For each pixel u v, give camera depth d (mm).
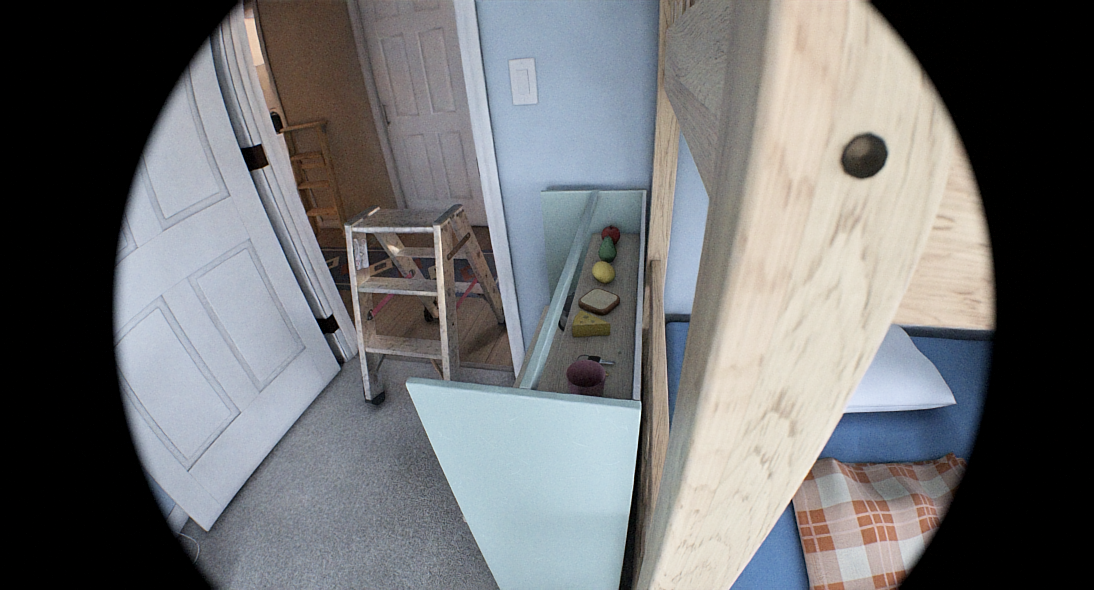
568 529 641
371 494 1331
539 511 622
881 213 104
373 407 1682
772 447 172
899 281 115
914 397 851
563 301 656
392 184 3211
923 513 620
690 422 185
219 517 1237
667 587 293
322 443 1527
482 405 484
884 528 631
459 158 3005
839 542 649
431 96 2764
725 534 226
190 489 1123
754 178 109
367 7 2447
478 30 981
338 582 1074
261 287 1421
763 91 96
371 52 2634
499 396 467
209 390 1222
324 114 2963
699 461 188
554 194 1094
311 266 1674
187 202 1095
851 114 92
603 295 829
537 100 1066
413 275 1886
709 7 258
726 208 136
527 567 794
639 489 973
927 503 643
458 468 592
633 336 731
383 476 1392
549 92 1051
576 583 797
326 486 1360
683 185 1125
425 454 1466
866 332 128
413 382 492
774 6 84
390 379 1826
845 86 89
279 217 1494
